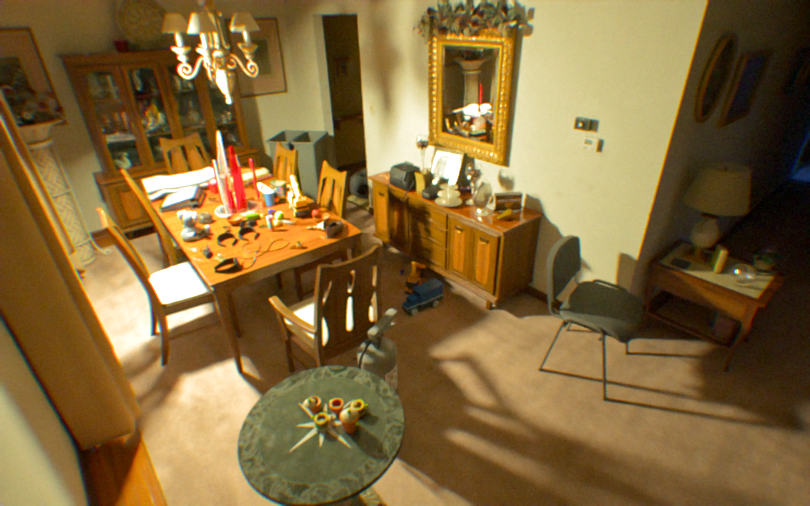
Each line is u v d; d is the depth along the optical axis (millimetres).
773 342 3084
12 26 3719
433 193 3490
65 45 3981
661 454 2328
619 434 2440
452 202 3443
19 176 1803
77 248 4047
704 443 2383
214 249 2873
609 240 2947
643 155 2601
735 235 4513
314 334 2325
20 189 1826
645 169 2619
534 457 2323
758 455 2315
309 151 4690
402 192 3726
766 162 4499
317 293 2166
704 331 2941
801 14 3362
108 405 2321
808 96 4731
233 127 5189
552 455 2332
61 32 3933
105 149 4122
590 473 2239
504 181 3468
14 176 1799
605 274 3054
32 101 3608
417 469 2272
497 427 2492
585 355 2996
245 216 3329
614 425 2493
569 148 2950
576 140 2893
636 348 3049
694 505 2089
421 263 4107
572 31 2681
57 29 3909
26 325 1979
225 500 2142
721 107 2875
